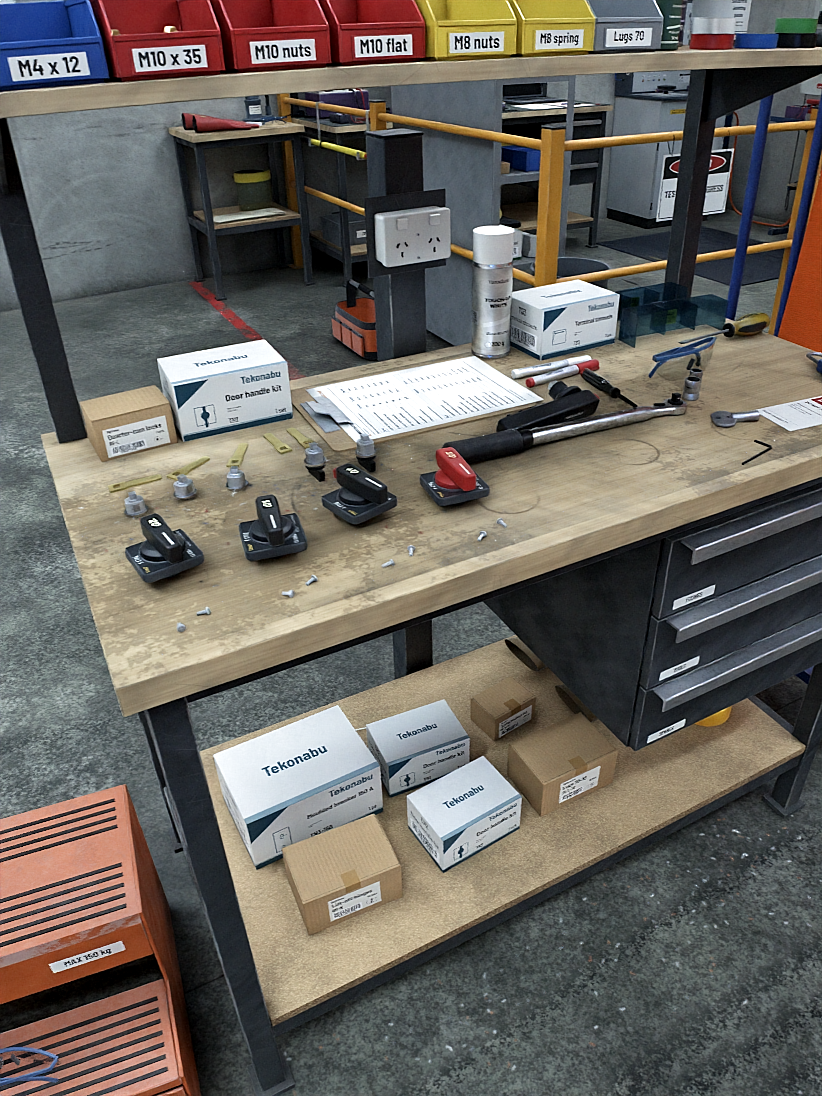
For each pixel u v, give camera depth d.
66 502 0.992
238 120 4.847
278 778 1.362
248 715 1.933
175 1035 1.144
